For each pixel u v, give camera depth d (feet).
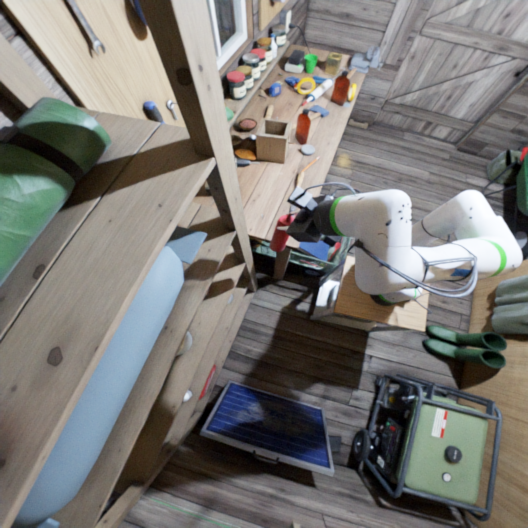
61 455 1.365
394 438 4.320
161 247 1.234
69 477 1.384
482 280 6.325
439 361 5.845
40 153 1.025
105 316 1.066
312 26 6.095
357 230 1.602
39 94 1.417
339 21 5.816
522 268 5.232
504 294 5.221
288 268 6.631
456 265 1.750
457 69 6.267
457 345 5.990
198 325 3.244
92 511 1.603
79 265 1.148
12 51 1.206
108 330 1.046
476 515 3.517
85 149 1.165
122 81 2.006
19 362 0.982
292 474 4.176
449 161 8.174
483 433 3.868
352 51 6.423
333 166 7.903
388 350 5.928
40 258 1.155
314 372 5.717
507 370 4.657
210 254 2.360
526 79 5.769
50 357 0.995
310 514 3.226
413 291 3.191
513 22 5.001
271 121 3.800
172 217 1.252
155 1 0.681
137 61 2.054
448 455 3.660
